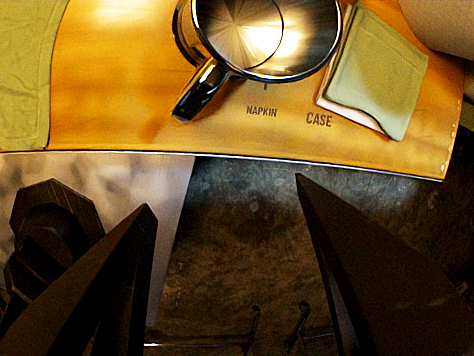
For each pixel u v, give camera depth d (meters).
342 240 0.059
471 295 2.073
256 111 0.270
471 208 1.657
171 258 1.503
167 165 0.489
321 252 0.078
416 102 0.257
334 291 0.072
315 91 0.265
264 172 1.331
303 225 1.494
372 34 0.222
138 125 0.265
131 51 0.231
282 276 1.650
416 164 0.317
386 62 0.236
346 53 0.230
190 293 1.635
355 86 0.250
